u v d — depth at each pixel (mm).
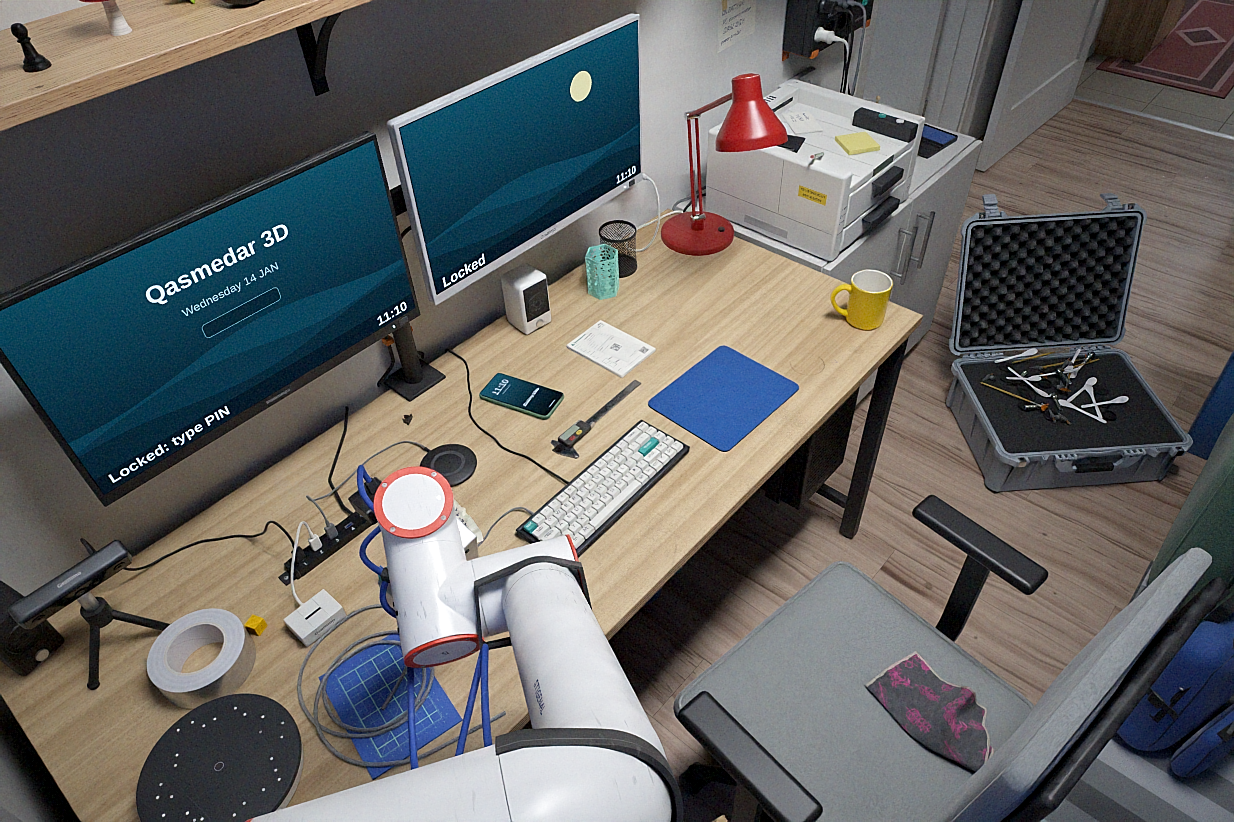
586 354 1665
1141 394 2373
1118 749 1807
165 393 1127
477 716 1140
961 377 2440
